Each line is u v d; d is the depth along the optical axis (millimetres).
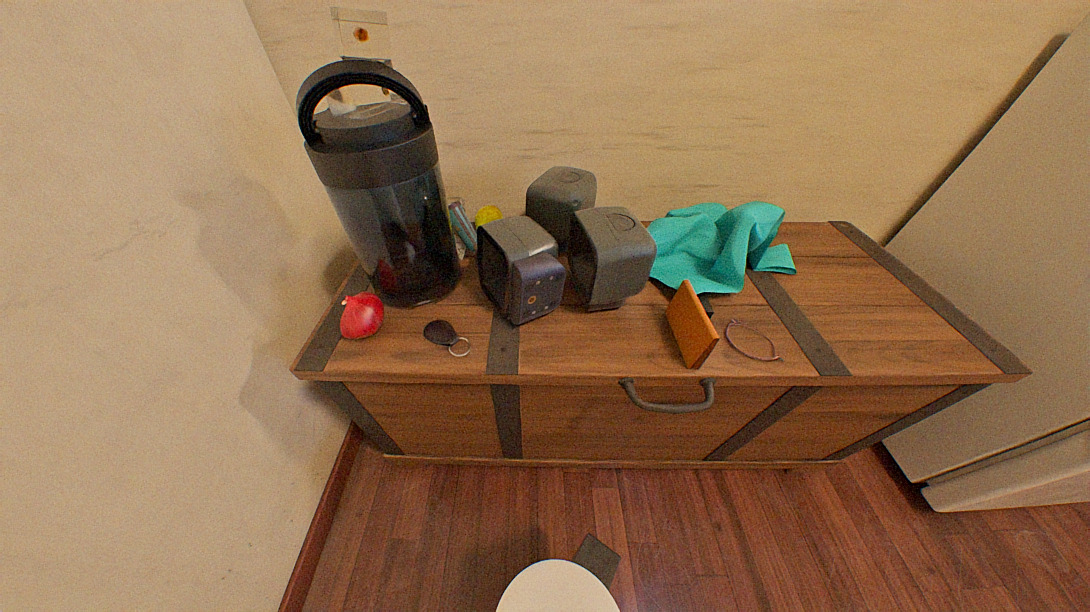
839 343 425
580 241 485
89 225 293
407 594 590
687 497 694
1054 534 588
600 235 402
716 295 500
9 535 231
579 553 422
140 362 341
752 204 476
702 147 600
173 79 366
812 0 435
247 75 473
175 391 379
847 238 605
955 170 578
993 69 471
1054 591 524
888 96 516
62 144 269
